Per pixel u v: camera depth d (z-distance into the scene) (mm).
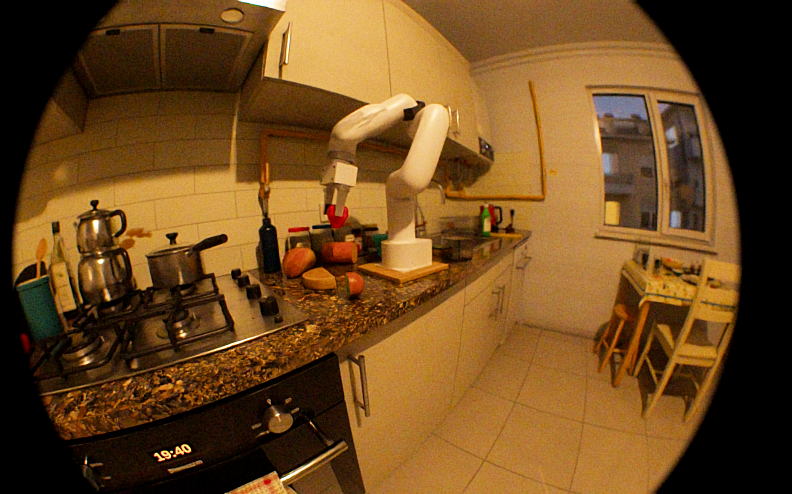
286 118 719
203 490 162
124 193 414
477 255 828
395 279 567
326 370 325
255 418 241
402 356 540
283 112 663
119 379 150
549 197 1528
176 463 146
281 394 271
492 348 1269
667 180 723
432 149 505
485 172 1896
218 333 289
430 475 685
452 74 1080
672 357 427
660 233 862
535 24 834
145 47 206
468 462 716
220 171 649
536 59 1203
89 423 71
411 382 593
